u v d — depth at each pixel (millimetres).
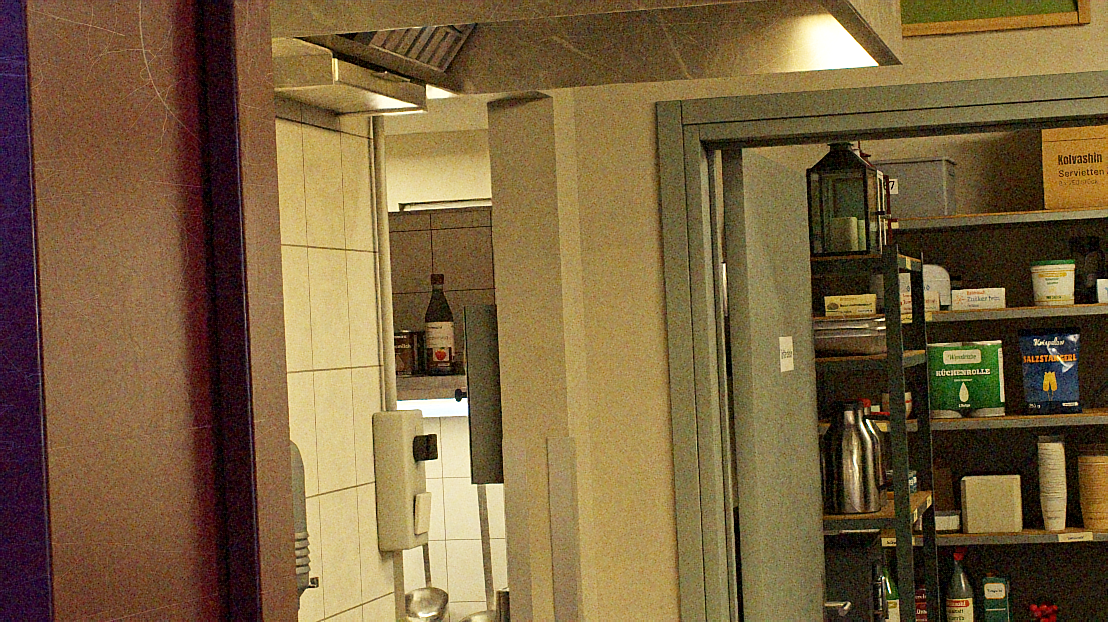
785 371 4967
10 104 680
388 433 3136
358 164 3141
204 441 796
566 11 2441
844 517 5498
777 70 3092
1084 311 7050
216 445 806
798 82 4343
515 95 4214
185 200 790
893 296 5468
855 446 5535
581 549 4320
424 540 3193
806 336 5334
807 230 5445
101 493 714
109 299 726
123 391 733
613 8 2430
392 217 5871
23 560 679
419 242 5856
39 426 678
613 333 4421
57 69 698
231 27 809
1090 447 7239
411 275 5860
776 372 4834
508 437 4290
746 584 4522
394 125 10210
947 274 7398
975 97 4262
